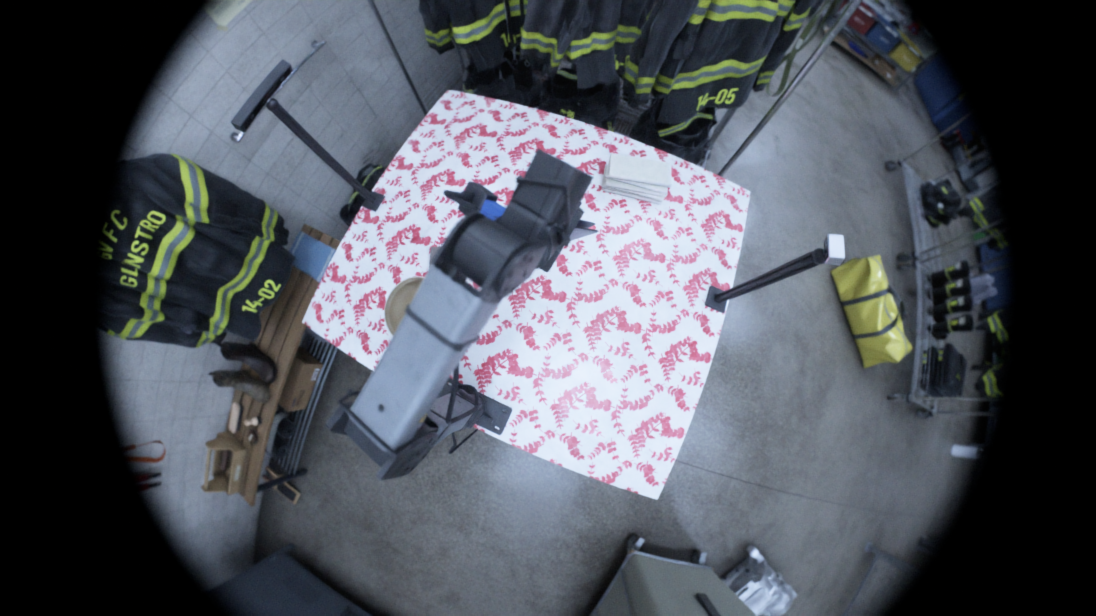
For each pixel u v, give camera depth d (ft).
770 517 4.206
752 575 3.498
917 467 4.098
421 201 2.579
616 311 2.343
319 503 4.274
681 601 2.554
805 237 5.492
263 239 2.723
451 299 0.720
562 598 3.960
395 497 4.390
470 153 2.694
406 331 0.743
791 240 5.469
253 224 2.473
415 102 5.217
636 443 2.113
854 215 5.671
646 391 2.202
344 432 0.783
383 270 2.431
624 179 2.339
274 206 3.350
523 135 2.737
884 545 3.668
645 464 2.074
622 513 4.360
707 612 2.324
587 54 2.815
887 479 4.140
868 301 4.373
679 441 2.109
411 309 0.741
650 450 2.099
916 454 4.193
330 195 4.356
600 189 2.589
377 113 4.467
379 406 0.733
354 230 2.526
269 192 3.169
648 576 3.069
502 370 2.245
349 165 4.468
